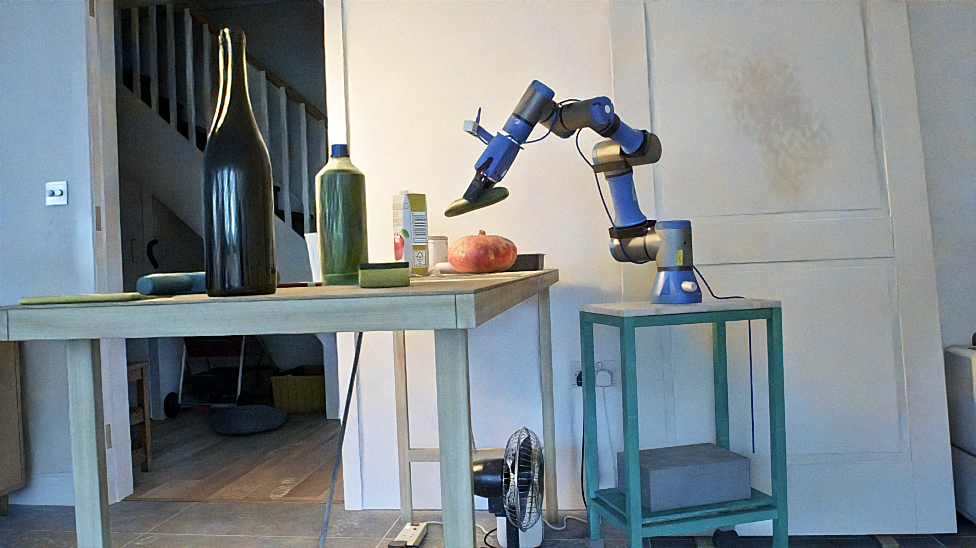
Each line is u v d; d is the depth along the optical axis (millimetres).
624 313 1797
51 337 874
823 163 2323
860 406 2219
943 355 2447
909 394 2203
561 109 1847
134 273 4537
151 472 3312
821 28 2377
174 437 4025
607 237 2587
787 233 2310
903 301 2238
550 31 2604
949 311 2443
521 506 2031
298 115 5279
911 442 2185
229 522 2606
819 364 2250
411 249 1801
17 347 2789
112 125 2961
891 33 2343
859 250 2274
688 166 2379
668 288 1946
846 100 2338
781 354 1895
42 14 2859
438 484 2674
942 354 2204
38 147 2867
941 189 2442
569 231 2604
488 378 2646
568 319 2607
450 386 903
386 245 2689
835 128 2332
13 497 2882
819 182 2318
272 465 3371
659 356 2316
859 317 2251
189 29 4481
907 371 2212
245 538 2442
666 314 1836
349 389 1281
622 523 1851
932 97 2442
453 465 904
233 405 4536
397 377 2535
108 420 2865
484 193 1829
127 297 870
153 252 4525
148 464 3316
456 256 2088
